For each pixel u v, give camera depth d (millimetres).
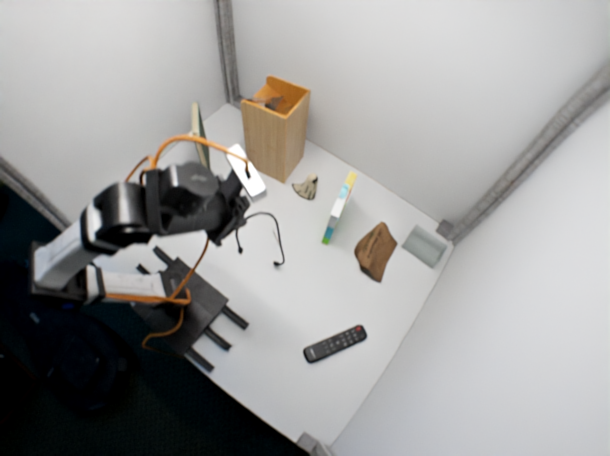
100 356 1311
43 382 1353
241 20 850
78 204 830
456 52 565
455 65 590
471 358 411
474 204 848
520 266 438
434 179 884
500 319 402
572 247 315
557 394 211
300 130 918
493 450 234
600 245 265
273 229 938
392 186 1026
